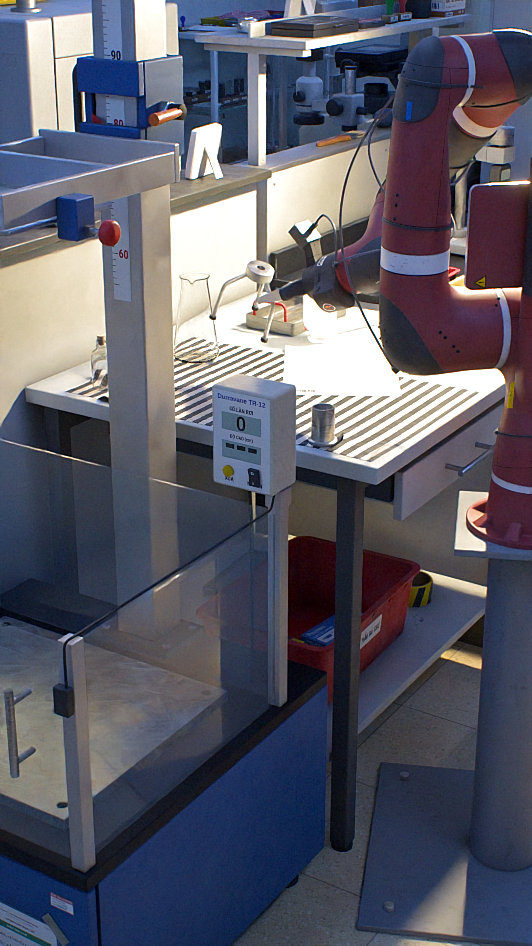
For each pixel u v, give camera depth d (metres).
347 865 2.582
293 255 3.326
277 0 8.570
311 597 3.077
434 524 3.272
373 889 2.501
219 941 2.279
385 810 2.714
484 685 2.452
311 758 2.429
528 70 2.120
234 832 2.246
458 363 2.247
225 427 2.143
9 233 1.826
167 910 2.115
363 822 2.700
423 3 3.536
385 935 2.410
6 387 2.604
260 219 3.253
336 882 2.538
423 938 2.404
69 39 2.840
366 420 2.476
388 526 3.343
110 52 2.121
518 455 2.254
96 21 2.117
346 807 2.575
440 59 2.061
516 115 3.964
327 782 2.820
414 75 2.077
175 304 3.004
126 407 2.332
